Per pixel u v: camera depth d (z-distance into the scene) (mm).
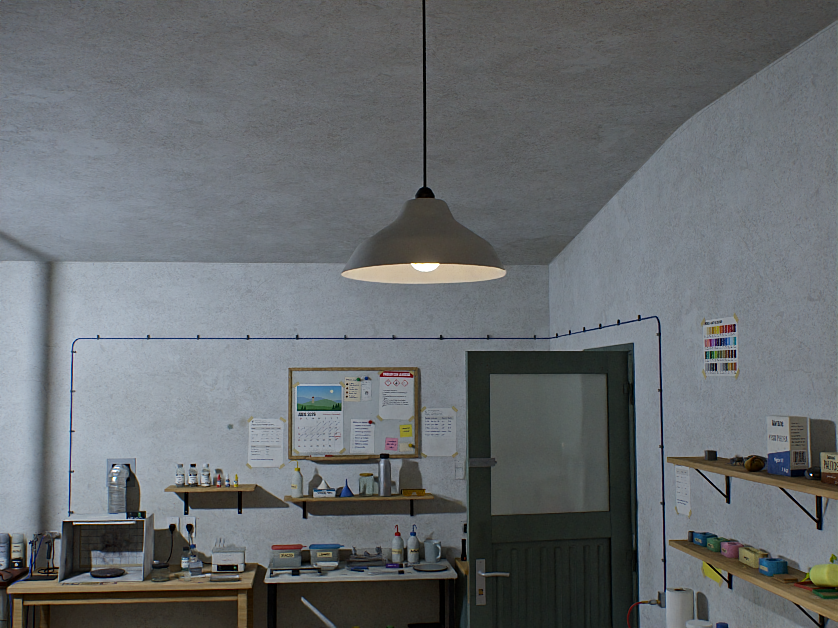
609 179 4394
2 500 5509
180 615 5565
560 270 5675
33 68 3028
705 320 3519
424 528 5758
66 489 5552
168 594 5033
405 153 4022
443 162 4137
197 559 5469
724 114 3355
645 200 4182
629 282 4399
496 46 2843
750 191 3151
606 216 4757
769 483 2614
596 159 4133
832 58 2635
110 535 5371
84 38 2751
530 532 4212
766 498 3029
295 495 5677
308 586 5657
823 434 2683
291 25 2658
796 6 2513
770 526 3000
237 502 5652
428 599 5727
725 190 3348
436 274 1927
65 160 4018
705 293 3523
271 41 2790
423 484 5778
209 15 2576
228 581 5081
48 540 5143
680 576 3755
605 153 4063
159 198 4540
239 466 5669
